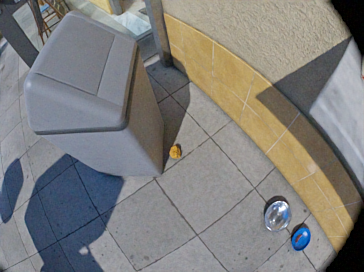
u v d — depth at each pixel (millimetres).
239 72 803
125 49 587
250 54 680
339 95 165
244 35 633
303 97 551
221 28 719
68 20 468
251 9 505
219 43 808
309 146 628
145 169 934
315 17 309
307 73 473
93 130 538
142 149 709
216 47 826
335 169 515
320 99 168
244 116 1003
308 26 354
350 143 140
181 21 923
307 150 652
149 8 962
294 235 765
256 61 675
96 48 511
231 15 611
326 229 687
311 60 425
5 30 610
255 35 583
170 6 905
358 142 134
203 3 686
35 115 472
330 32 294
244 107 949
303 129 620
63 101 417
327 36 313
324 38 327
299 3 324
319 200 690
